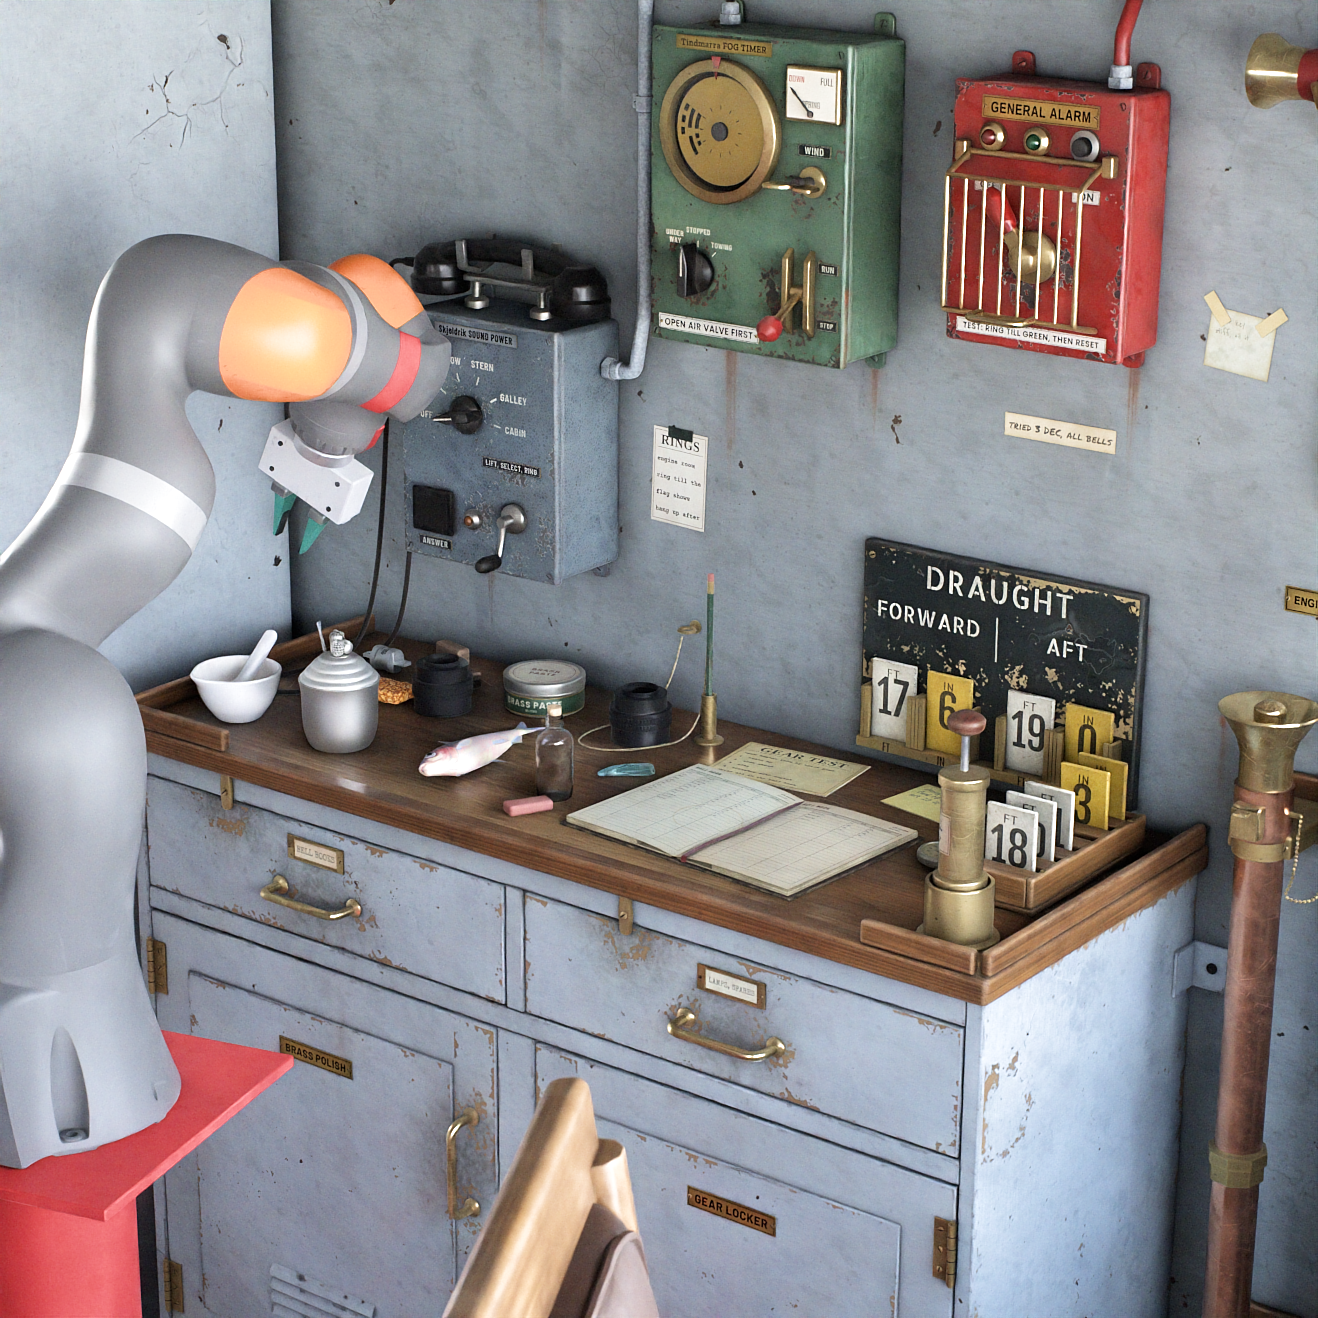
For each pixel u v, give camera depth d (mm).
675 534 3514
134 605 2775
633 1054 3177
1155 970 3164
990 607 3257
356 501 3324
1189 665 3146
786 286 3181
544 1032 3248
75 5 3411
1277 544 3050
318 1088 3484
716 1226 3162
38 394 3483
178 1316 3756
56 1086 2737
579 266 3418
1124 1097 3167
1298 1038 3180
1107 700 3198
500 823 3223
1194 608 3125
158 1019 3633
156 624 3705
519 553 3504
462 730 3492
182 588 3728
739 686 3514
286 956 3468
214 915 3524
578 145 3456
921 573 3300
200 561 3743
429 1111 3382
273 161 3704
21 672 2647
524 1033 3266
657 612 3560
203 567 3749
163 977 3605
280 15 3681
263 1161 3576
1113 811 3147
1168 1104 3255
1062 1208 3104
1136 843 3143
